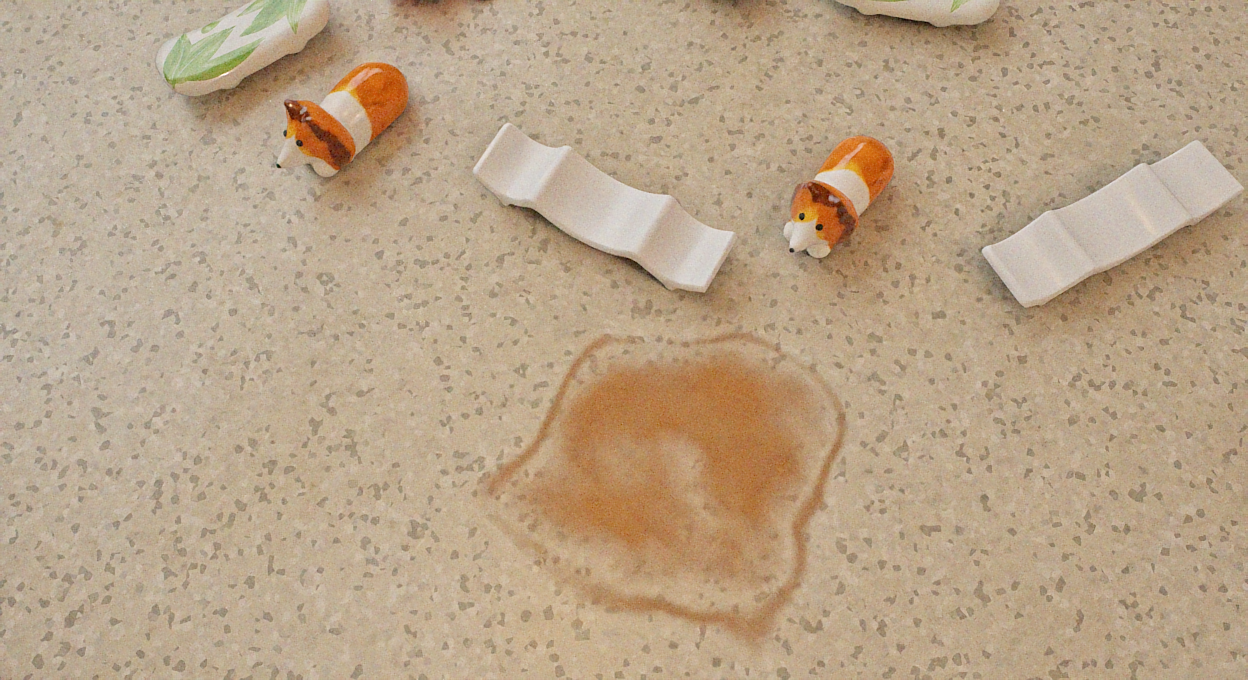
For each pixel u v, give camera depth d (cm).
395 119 35.1
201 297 32.8
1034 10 37.0
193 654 28.4
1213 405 30.9
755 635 28.4
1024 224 33.5
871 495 30.0
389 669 28.2
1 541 29.7
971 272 32.8
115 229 33.9
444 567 29.3
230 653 28.4
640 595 28.9
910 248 33.2
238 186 34.5
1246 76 35.7
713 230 32.4
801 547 29.3
